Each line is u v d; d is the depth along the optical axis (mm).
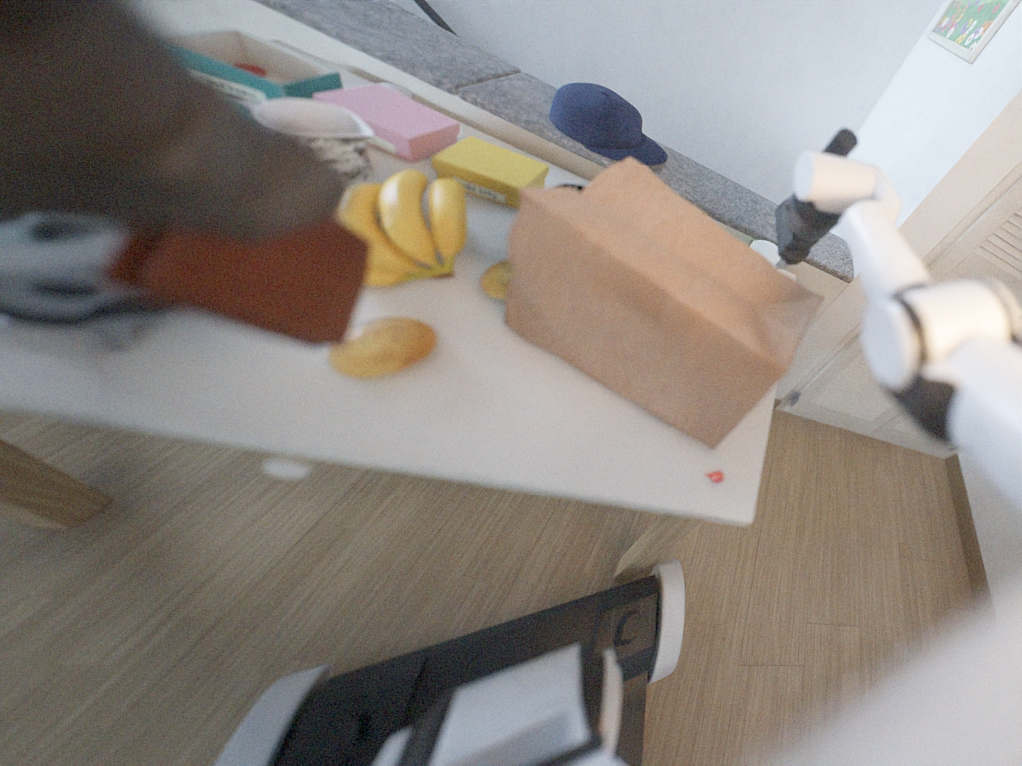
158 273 170
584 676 384
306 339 251
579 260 389
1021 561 1272
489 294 493
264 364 352
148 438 660
